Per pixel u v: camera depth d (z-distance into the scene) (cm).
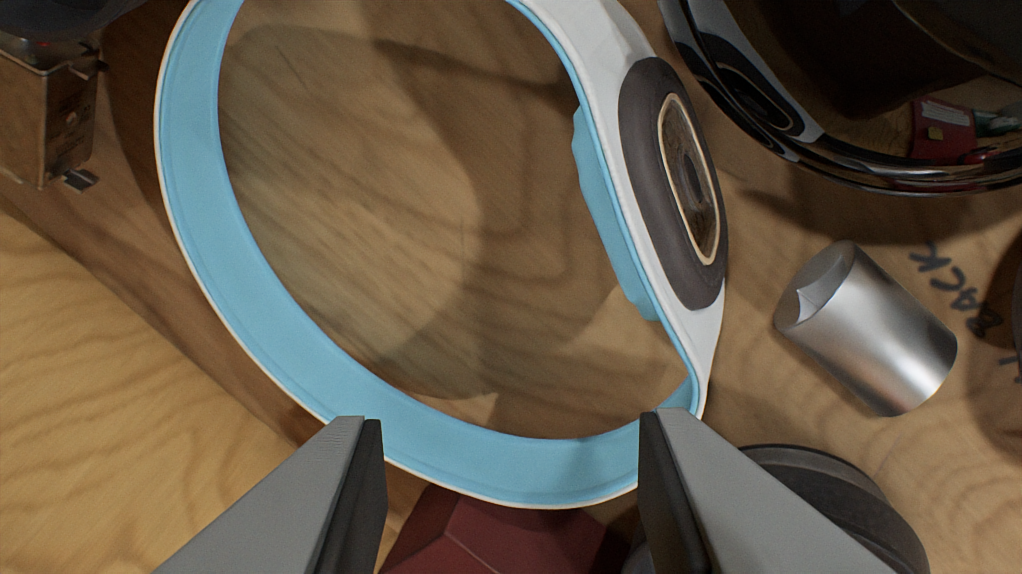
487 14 23.7
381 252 29.6
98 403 32.6
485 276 28.8
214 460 34.6
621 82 19.4
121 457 32.0
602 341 28.8
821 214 23.9
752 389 28.0
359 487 8.9
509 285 28.7
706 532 7.7
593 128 17.7
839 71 15.4
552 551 31.2
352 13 25.0
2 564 27.2
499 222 27.5
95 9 24.6
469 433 31.0
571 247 27.2
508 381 31.1
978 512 27.9
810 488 25.2
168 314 35.0
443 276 29.4
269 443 36.7
